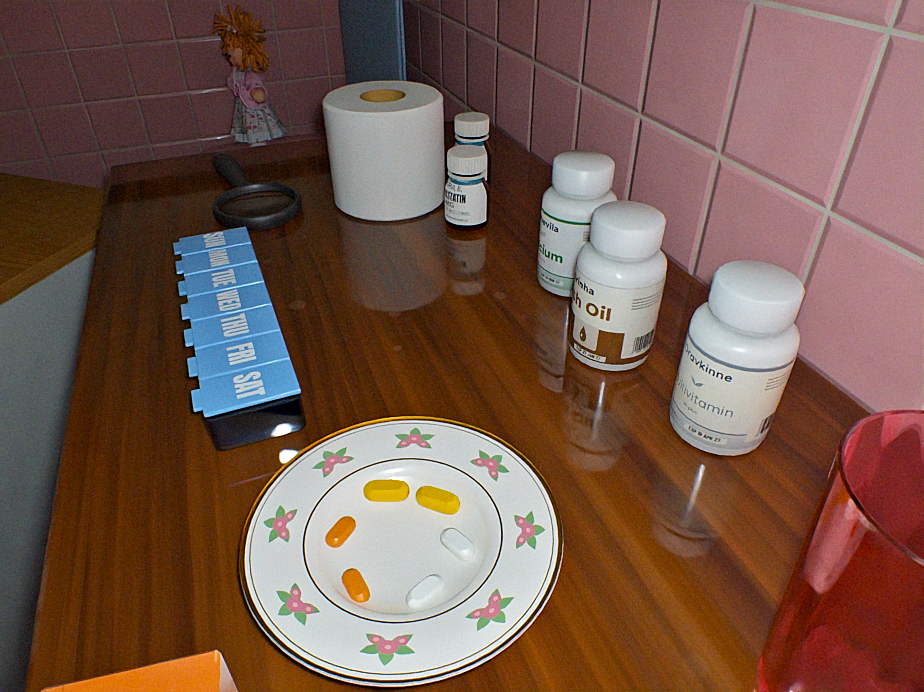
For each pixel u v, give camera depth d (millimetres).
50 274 777
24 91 1338
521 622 265
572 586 302
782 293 317
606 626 286
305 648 257
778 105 432
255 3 1400
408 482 341
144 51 1376
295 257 561
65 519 335
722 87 476
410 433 356
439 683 266
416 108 565
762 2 425
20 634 829
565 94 690
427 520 326
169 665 167
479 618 268
